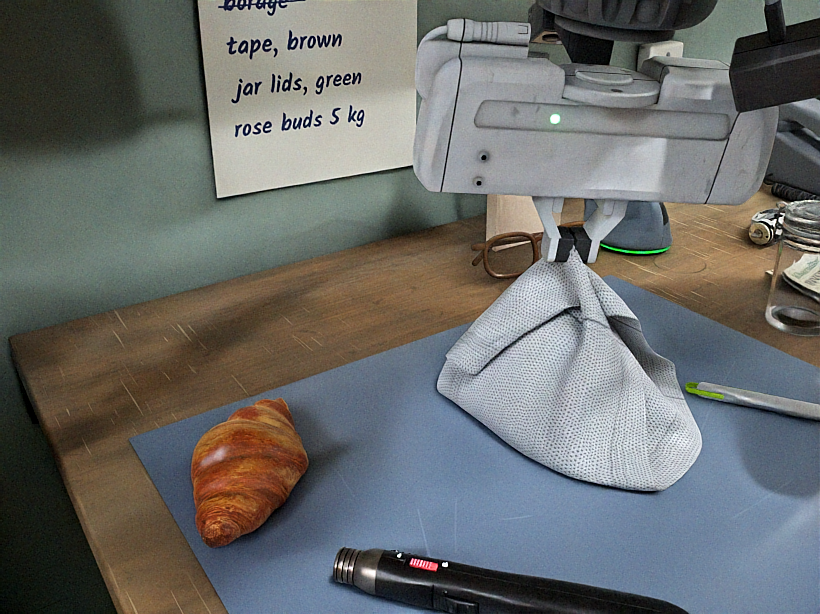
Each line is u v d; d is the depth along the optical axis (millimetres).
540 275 498
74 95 609
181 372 585
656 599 356
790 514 433
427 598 370
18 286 637
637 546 414
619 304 487
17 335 643
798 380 555
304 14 683
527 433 473
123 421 530
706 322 635
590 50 454
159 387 567
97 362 601
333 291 705
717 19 983
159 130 654
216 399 551
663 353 592
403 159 794
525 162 439
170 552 419
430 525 432
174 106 654
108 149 637
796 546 412
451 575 370
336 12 698
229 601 387
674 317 644
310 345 618
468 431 509
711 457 479
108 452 499
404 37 744
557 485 459
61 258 648
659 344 605
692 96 415
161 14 623
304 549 417
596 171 445
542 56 431
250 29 661
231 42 657
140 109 640
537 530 426
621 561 405
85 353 614
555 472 470
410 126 784
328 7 692
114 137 637
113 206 656
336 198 772
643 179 449
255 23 662
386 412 530
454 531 427
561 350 487
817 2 1083
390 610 380
